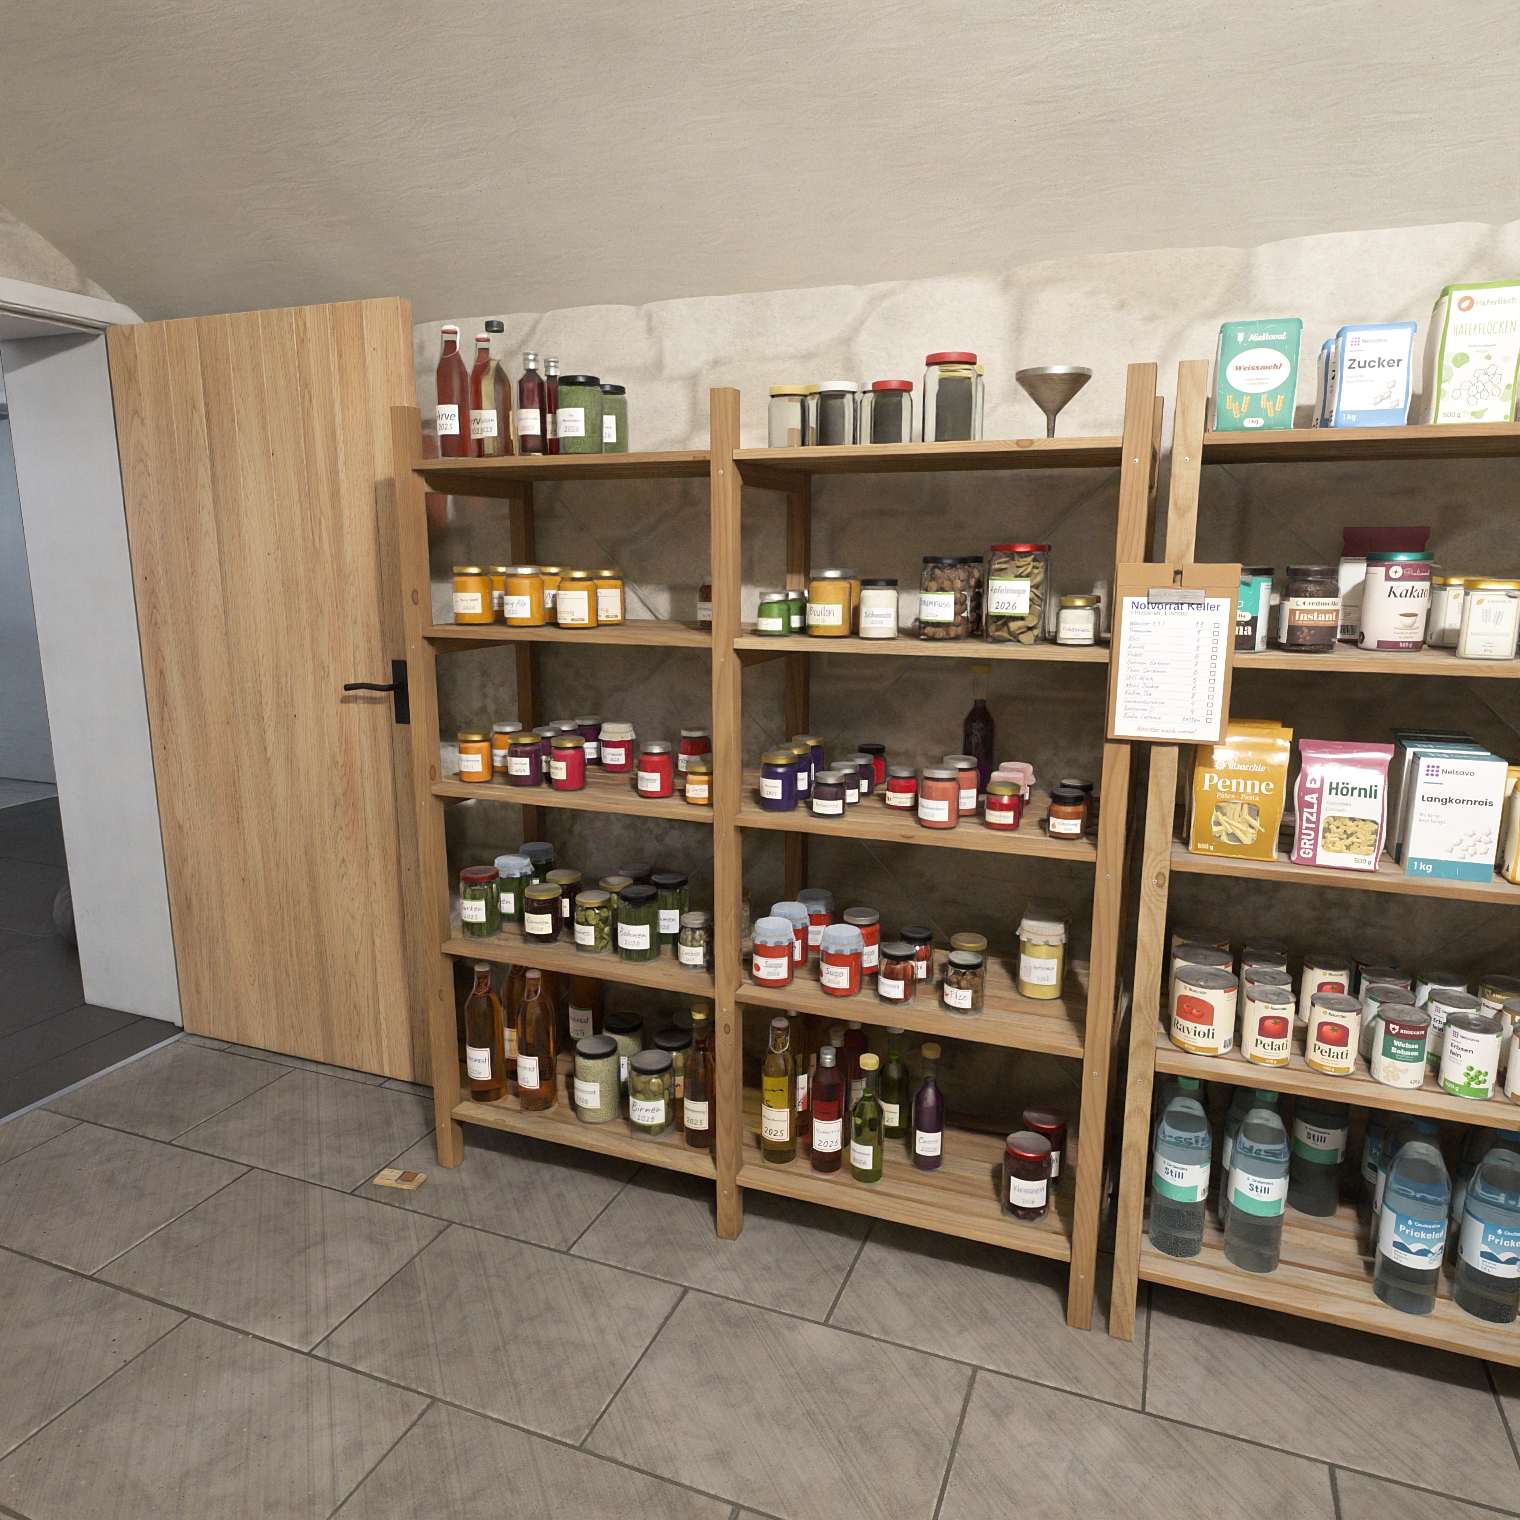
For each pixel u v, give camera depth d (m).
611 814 2.523
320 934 2.723
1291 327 1.510
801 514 2.169
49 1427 1.652
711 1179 2.304
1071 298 1.966
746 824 1.924
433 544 2.584
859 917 2.055
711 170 1.938
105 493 2.782
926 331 2.064
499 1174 2.321
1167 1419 1.674
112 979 3.121
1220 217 1.813
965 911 2.255
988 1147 2.172
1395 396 1.475
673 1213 2.185
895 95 1.726
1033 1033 1.830
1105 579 2.036
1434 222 1.742
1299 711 1.947
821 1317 1.892
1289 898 2.012
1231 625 1.562
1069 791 1.779
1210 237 1.851
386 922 2.634
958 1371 1.768
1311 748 1.619
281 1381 1.744
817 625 1.856
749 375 2.210
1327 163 1.691
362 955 2.683
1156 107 1.659
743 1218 2.170
